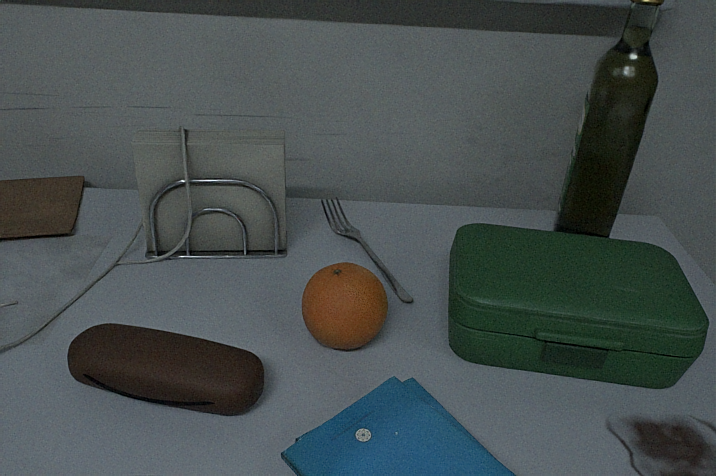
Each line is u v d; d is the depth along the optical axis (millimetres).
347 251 679
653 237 739
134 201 749
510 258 546
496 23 693
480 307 498
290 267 647
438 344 556
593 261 549
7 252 643
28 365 508
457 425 452
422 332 569
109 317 565
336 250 679
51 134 770
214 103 746
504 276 522
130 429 458
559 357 505
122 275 620
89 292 594
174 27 699
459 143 771
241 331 557
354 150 777
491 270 529
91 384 473
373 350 545
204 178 607
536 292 505
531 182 799
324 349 543
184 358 468
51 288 596
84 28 701
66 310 570
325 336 516
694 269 684
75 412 469
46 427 456
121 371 461
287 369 520
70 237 674
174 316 570
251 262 651
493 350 519
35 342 531
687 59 713
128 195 761
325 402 491
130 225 702
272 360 528
